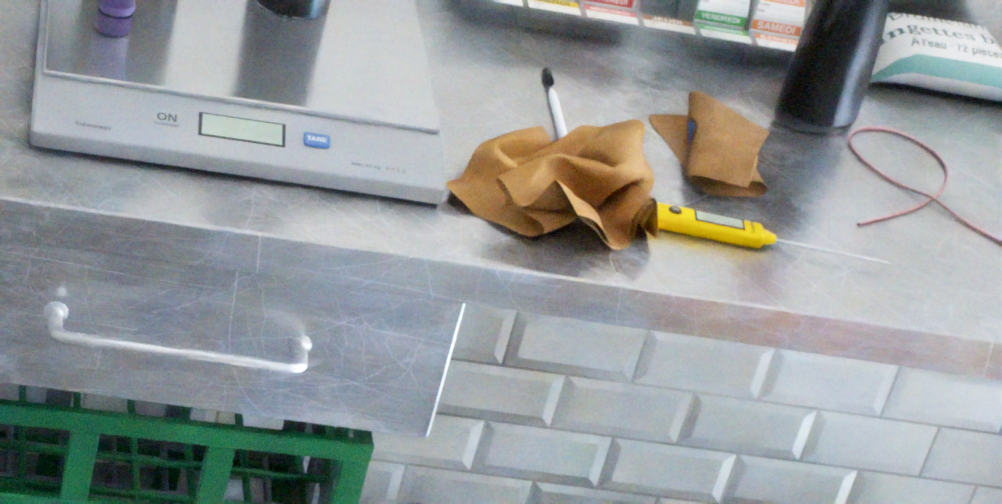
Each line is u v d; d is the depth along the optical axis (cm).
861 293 206.8
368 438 229.4
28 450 237.3
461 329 275.3
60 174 198.3
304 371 206.4
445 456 285.3
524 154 213.2
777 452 286.6
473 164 208.9
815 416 283.8
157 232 196.1
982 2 251.7
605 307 201.6
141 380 206.4
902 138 232.9
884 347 204.7
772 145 226.3
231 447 227.3
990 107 242.7
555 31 237.4
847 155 227.6
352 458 229.0
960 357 205.6
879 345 204.6
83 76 203.7
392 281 199.5
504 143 209.7
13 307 201.8
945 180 226.7
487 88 224.7
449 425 282.8
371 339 204.8
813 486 289.6
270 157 202.6
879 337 204.1
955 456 287.8
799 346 204.4
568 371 279.0
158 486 265.6
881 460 287.8
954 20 252.8
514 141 211.2
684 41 241.2
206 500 230.9
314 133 204.8
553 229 204.2
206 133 202.8
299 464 243.1
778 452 286.6
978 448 287.3
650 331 276.3
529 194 203.1
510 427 283.2
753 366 279.5
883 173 225.2
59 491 229.9
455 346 276.6
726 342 277.5
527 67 229.8
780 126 229.8
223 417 281.1
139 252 197.1
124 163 201.6
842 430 285.1
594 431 284.0
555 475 287.4
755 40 240.0
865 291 207.2
